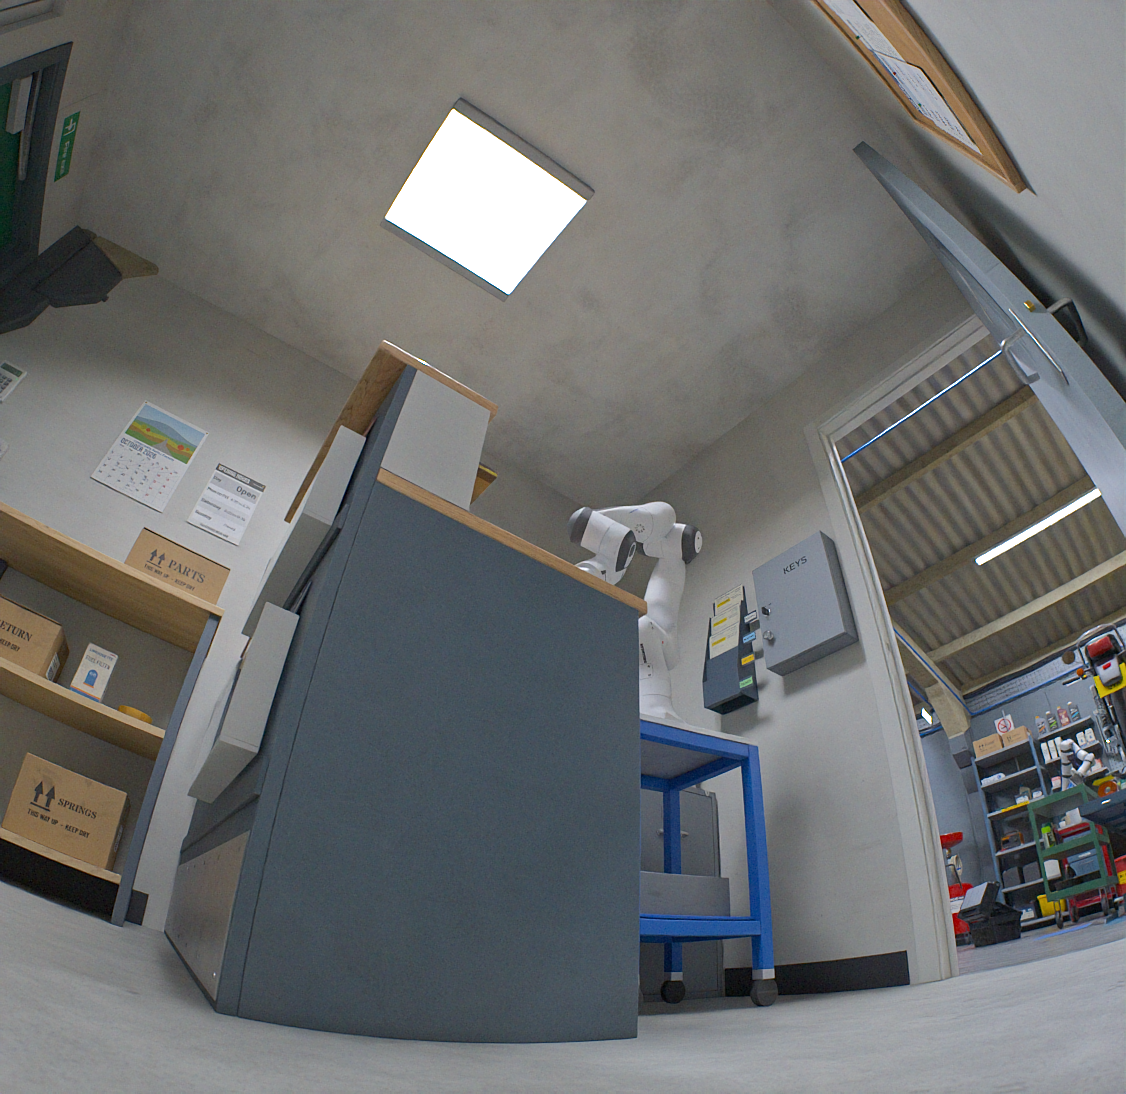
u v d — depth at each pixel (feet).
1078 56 1.133
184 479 6.427
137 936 2.983
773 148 6.039
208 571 5.274
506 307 7.992
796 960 4.842
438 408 3.474
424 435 3.295
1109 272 2.306
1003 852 15.368
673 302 7.820
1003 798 17.382
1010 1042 1.078
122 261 6.827
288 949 1.666
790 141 5.944
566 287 7.723
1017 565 16.651
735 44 5.128
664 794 5.724
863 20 2.595
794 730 6.204
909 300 7.234
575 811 2.714
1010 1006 1.652
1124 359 3.022
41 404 5.464
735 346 8.302
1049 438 13.669
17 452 5.070
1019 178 2.609
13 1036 0.535
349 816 2.062
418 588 2.790
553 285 7.706
